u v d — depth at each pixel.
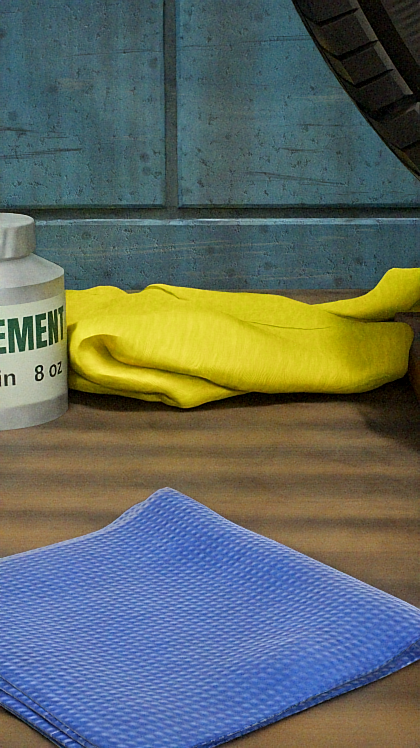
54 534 0.660
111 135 1.101
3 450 0.770
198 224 1.116
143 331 0.820
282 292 1.113
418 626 0.543
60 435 0.793
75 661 0.527
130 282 1.129
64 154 1.105
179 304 0.867
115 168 1.107
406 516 0.679
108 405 0.844
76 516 0.681
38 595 0.583
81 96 1.093
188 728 0.485
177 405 0.834
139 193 1.112
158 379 0.821
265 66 1.086
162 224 1.117
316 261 1.123
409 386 0.877
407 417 0.820
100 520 0.676
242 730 0.488
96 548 0.624
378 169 1.105
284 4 1.074
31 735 0.493
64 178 1.109
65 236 1.120
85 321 0.835
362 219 1.116
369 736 0.491
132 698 0.501
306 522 0.672
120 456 0.760
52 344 0.809
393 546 0.645
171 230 1.118
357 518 0.677
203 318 0.839
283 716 0.502
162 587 0.591
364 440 0.782
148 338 0.817
